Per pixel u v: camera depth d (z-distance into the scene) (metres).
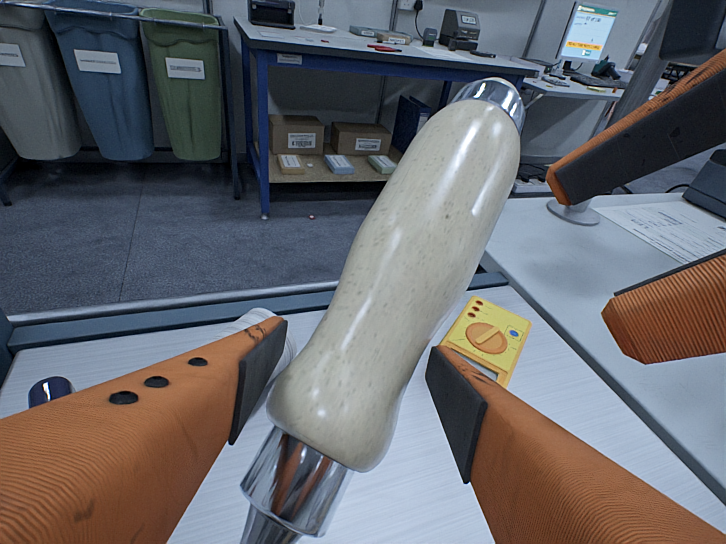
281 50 1.488
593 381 0.397
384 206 0.093
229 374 0.055
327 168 2.131
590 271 0.575
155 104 2.119
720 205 0.825
